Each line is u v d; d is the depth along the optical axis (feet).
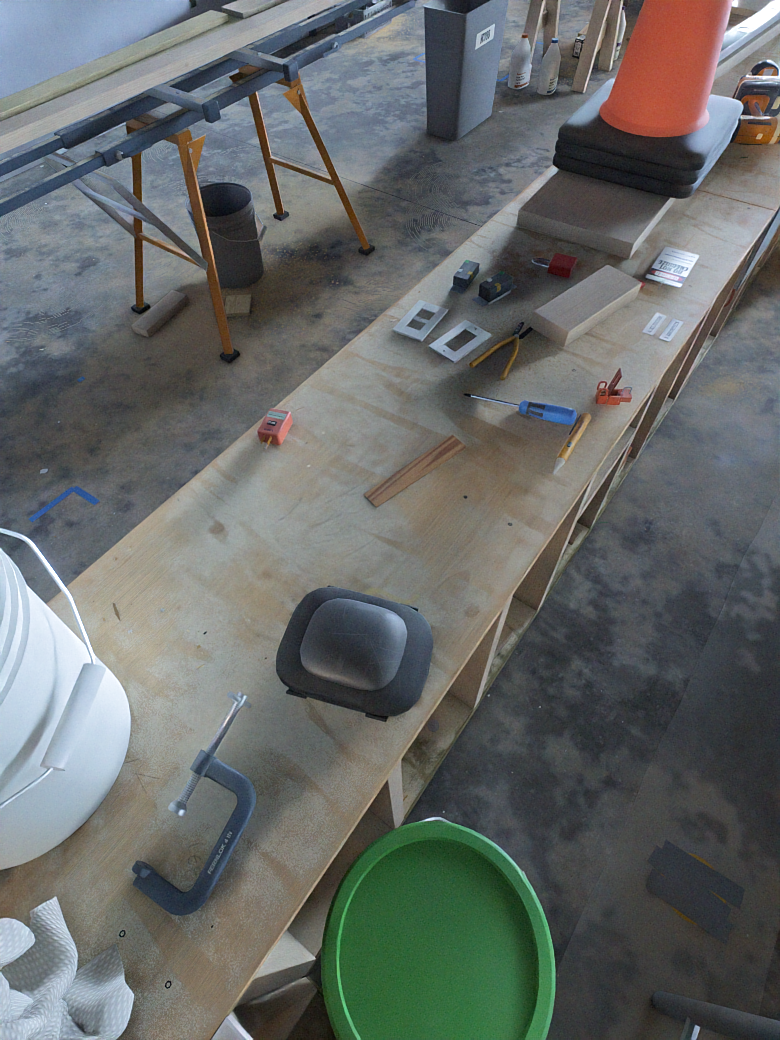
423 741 5.362
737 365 8.242
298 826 2.321
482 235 4.677
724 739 5.426
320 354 8.633
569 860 4.915
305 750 2.482
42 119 5.876
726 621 6.079
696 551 6.561
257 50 8.125
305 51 7.937
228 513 3.196
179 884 2.224
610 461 5.064
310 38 15.846
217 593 2.919
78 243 10.481
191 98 6.921
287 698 2.609
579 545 6.502
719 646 5.929
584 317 3.847
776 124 5.205
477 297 4.177
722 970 4.496
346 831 2.307
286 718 2.560
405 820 5.113
